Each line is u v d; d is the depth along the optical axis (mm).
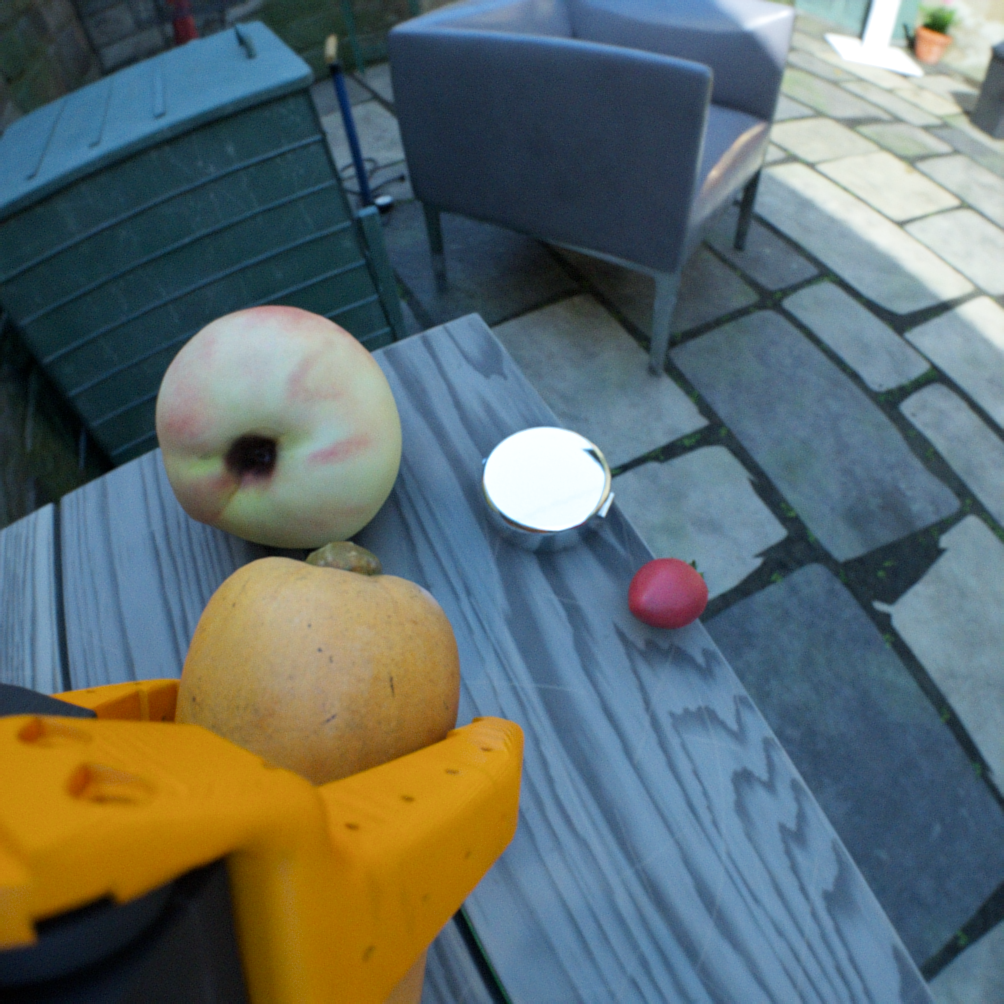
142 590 210
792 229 1696
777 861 148
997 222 1745
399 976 50
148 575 213
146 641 199
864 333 1428
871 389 1324
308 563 100
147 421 946
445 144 1147
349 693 81
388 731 83
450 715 95
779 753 164
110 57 2164
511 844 158
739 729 169
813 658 1002
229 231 779
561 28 1199
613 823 159
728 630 1048
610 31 1194
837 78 2521
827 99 2334
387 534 215
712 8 1081
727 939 138
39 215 619
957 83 2629
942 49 2699
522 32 1116
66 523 230
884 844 817
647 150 926
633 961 138
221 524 175
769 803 157
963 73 2764
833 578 1080
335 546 101
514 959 141
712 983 132
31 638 202
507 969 140
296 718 78
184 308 833
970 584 1039
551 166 1059
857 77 2550
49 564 220
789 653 1013
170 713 98
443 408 244
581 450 209
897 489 1171
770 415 1298
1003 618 992
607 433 1300
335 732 79
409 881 52
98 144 621
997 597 1017
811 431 1267
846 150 2019
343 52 2709
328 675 81
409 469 229
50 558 222
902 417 1273
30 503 750
